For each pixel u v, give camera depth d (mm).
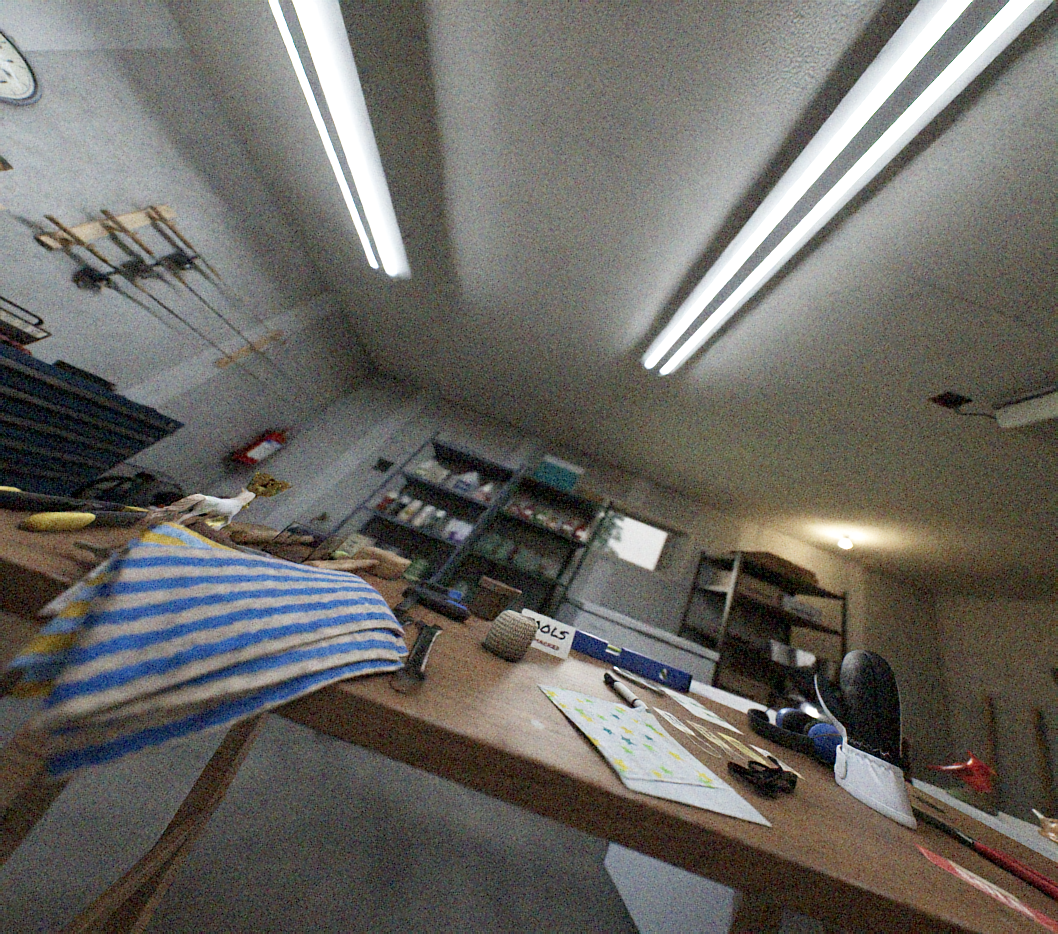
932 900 252
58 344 1212
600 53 766
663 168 917
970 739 2303
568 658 612
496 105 919
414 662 298
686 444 2197
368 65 943
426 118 1012
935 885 278
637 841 221
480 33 806
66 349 1237
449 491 2101
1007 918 270
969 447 1403
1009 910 286
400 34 859
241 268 1562
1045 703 2131
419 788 945
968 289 919
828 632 2187
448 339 2072
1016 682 2282
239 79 1104
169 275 1359
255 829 670
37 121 926
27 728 241
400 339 2285
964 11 513
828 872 235
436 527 2337
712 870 221
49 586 221
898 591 2923
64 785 255
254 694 203
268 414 2203
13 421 941
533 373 2078
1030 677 2244
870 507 2095
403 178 1214
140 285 1262
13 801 225
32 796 235
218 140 1246
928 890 265
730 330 1302
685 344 1294
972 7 508
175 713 183
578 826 218
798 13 630
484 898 712
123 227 1136
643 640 1705
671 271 1172
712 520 2875
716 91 755
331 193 1387
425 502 2410
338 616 279
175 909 513
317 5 746
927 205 800
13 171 940
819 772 500
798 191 769
